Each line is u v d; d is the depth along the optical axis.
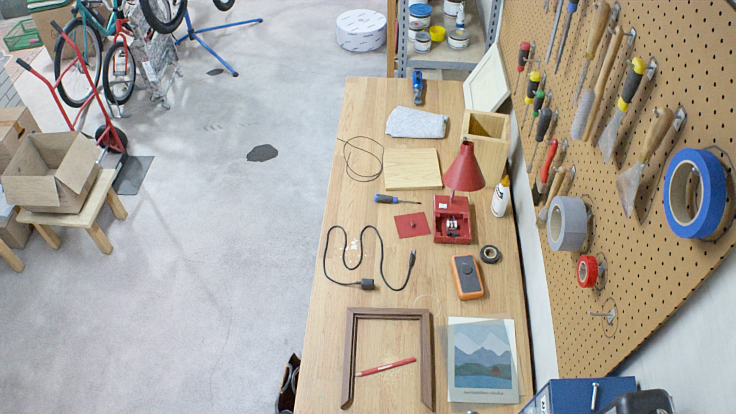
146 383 2.137
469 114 1.618
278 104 3.413
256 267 2.552
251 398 2.100
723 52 0.472
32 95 3.745
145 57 3.038
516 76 1.592
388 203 1.665
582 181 0.981
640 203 0.713
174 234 2.705
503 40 1.796
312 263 2.560
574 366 0.948
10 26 4.805
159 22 2.769
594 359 0.849
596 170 0.904
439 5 2.443
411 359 1.303
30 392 2.069
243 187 2.917
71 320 2.347
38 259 2.606
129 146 3.206
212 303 2.418
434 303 1.419
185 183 2.956
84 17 3.188
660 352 0.645
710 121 0.512
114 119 3.413
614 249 0.806
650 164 0.680
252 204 2.829
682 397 0.563
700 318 0.548
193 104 3.464
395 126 1.881
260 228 2.716
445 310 1.403
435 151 1.794
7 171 2.171
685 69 0.565
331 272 1.498
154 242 2.672
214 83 3.620
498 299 1.418
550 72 1.209
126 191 2.927
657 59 0.644
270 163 3.038
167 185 2.952
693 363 0.550
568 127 1.074
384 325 1.379
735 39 0.446
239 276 2.519
